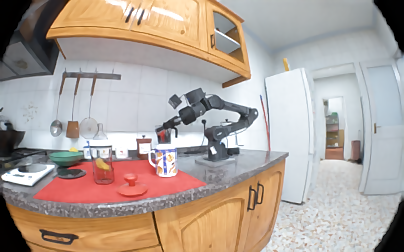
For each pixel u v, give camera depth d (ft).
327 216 2.422
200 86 3.468
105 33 1.170
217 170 1.503
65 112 1.515
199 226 1.030
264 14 4.043
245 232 1.481
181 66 2.792
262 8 3.695
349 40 2.590
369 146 2.417
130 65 2.361
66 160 0.934
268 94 5.578
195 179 1.198
